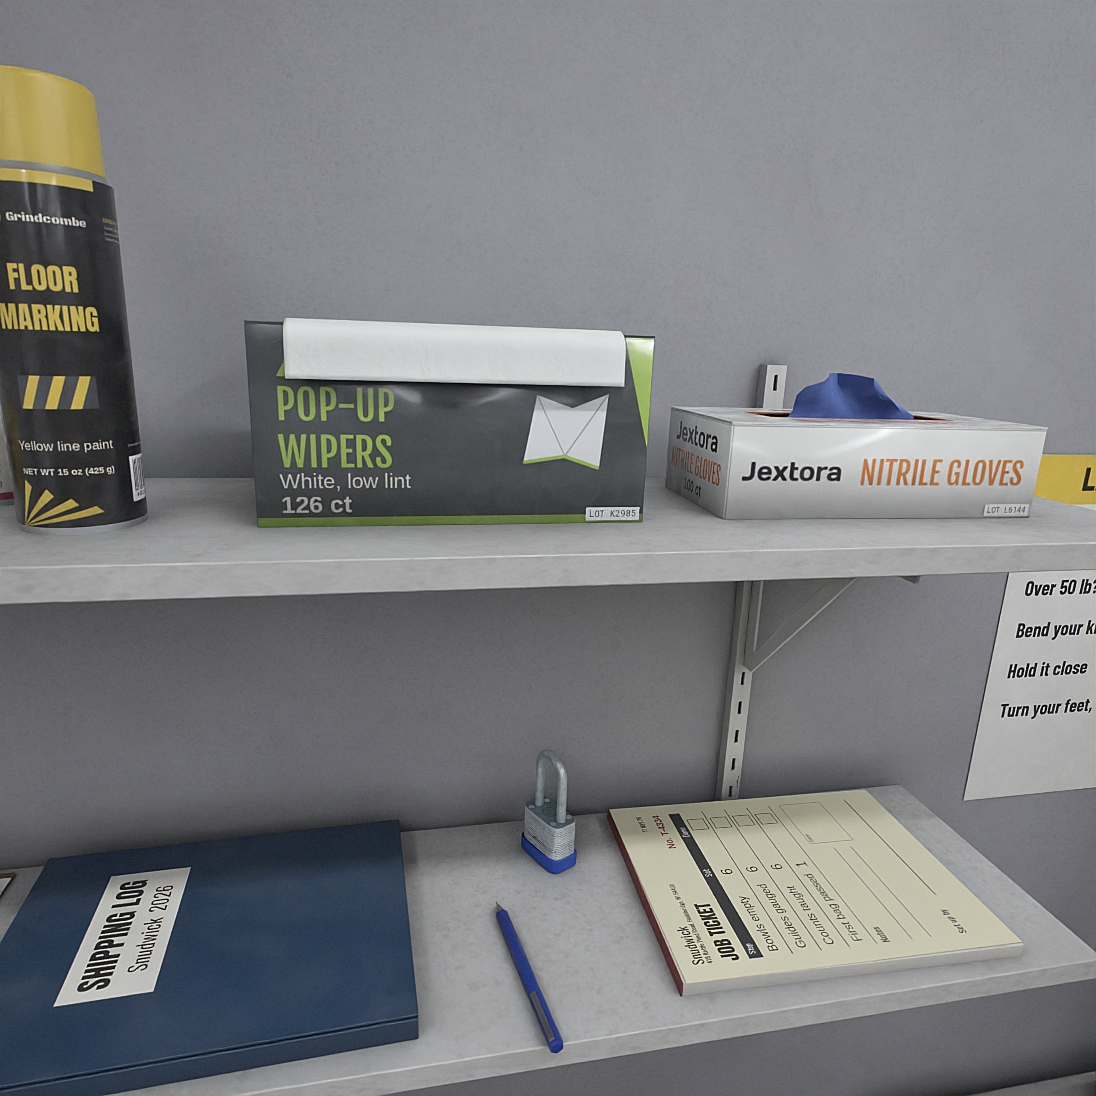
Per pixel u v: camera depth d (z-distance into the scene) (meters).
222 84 0.553
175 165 0.561
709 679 0.770
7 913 0.608
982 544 0.475
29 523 0.423
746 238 0.660
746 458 0.510
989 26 0.655
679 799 0.801
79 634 0.634
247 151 0.568
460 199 0.606
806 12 0.622
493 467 0.473
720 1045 0.907
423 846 0.706
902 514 0.542
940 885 0.660
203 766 0.686
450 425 0.461
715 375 0.687
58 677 0.640
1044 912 0.649
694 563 0.437
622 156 0.622
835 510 0.532
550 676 0.733
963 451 0.537
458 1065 0.498
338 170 0.583
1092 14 0.670
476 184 0.605
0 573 0.363
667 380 0.679
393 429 0.454
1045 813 0.915
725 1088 0.928
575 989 0.555
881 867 0.680
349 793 0.722
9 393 0.405
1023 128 0.685
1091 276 0.738
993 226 0.704
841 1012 0.557
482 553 0.415
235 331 0.598
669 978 0.567
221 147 0.564
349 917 0.589
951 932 0.606
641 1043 0.525
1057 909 0.964
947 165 0.680
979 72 0.663
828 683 0.801
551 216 0.623
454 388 0.455
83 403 0.412
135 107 0.546
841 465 0.524
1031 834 0.920
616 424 0.482
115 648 0.643
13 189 0.376
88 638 0.636
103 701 0.653
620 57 0.602
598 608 0.724
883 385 0.723
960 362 0.734
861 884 0.657
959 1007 0.975
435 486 0.469
